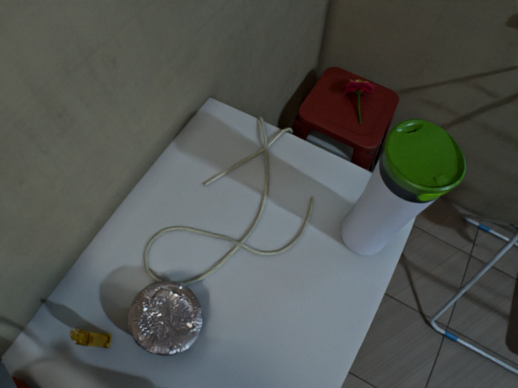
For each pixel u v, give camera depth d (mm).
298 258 499
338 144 1078
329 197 543
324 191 548
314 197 544
